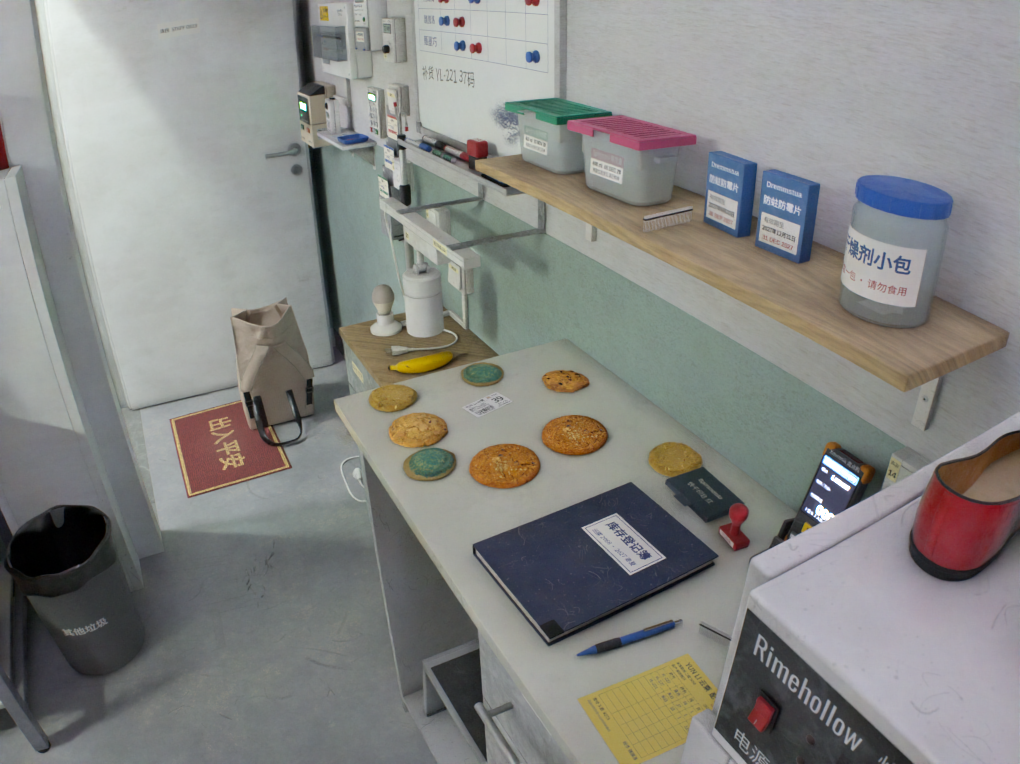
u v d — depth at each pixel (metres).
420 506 1.110
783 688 0.424
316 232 3.118
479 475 1.159
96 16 2.319
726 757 0.500
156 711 1.806
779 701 0.430
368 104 2.242
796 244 0.838
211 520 2.494
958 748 0.326
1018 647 0.377
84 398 2.002
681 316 1.213
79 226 2.710
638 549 0.995
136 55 2.457
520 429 1.282
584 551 0.995
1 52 1.486
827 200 0.882
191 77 2.589
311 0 2.624
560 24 1.256
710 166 0.929
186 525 2.469
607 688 0.824
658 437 1.255
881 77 0.753
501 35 1.449
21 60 1.522
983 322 0.715
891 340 0.677
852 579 0.438
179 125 2.657
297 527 2.468
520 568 0.970
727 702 0.482
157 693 1.858
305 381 2.975
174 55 2.520
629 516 1.054
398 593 1.637
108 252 2.762
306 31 2.780
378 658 1.997
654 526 1.035
